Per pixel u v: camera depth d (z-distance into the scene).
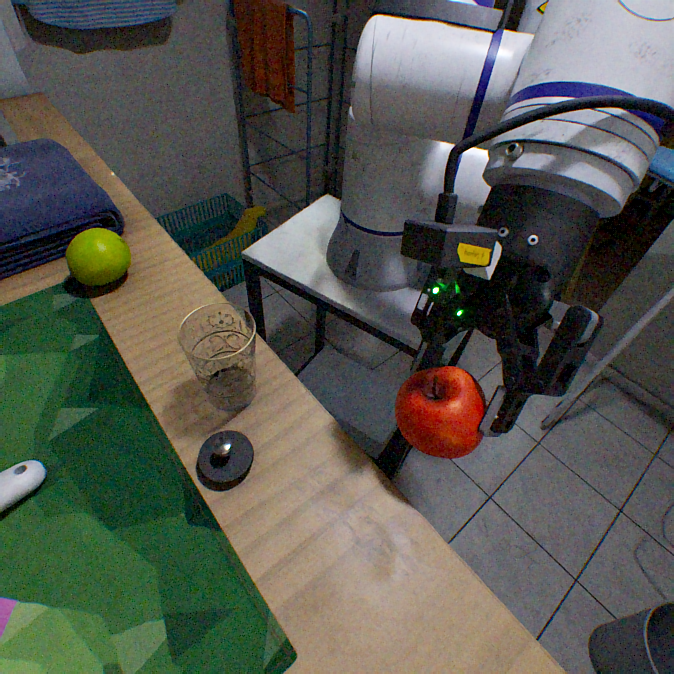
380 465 1.111
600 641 0.916
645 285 1.295
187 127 1.662
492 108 0.337
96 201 0.511
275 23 1.233
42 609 0.256
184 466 0.329
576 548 1.118
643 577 1.071
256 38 1.329
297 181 2.247
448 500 1.198
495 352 1.614
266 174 2.078
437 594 0.275
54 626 0.251
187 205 1.890
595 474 1.274
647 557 1.107
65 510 0.300
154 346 0.415
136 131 1.543
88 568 0.275
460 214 0.582
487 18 0.328
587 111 0.214
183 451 0.339
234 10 1.501
